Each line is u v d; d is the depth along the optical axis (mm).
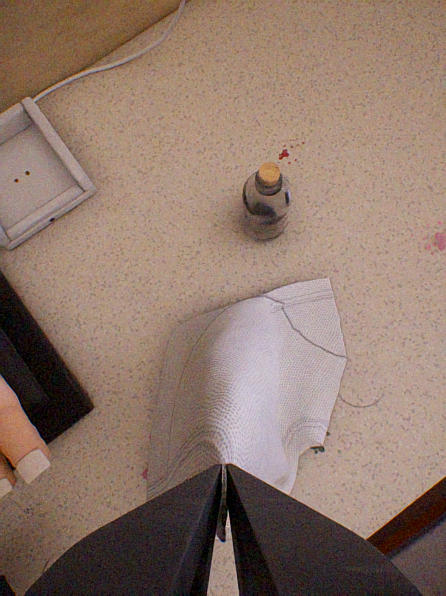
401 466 384
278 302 395
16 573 380
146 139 454
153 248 431
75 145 456
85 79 470
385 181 434
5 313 412
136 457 394
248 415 180
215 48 471
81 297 425
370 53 462
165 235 433
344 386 399
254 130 451
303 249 425
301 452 387
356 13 472
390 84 454
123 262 430
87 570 70
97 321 420
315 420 380
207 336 307
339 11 473
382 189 433
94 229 437
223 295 419
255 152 446
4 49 405
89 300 424
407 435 388
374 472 384
